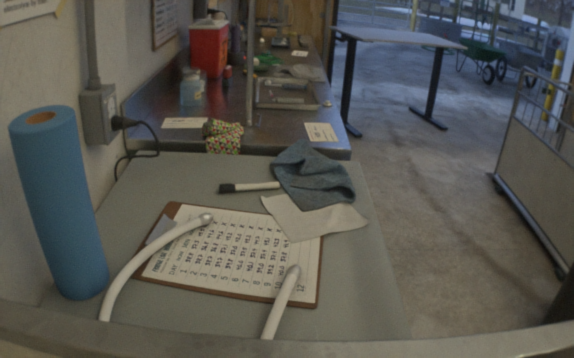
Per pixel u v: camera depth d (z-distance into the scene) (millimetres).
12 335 271
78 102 726
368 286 616
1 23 427
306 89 1420
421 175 2845
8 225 506
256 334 523
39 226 467
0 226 484
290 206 802
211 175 895
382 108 4103
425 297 1772
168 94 1330
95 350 269
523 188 2368
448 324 1618
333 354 287
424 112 4122
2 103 471
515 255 2049
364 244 710
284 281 585
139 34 1032
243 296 581
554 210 1994
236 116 1168
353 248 698
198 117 1149
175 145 1013
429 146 3324
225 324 535
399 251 2073
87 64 744
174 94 1331
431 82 3726
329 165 906
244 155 990
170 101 1267
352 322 549
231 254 661
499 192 2643
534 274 1897
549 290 1776
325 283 619
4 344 292
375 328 539
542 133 3999
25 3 475
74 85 699
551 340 285
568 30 8543
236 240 694
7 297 492
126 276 567
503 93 5408
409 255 2046
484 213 2434
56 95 634
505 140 2633
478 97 4970
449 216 2387
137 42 1026
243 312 557
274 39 2331
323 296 594
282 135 1064
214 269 626
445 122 3910
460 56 7838
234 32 1657
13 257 518
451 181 2794
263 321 545
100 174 869
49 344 271
